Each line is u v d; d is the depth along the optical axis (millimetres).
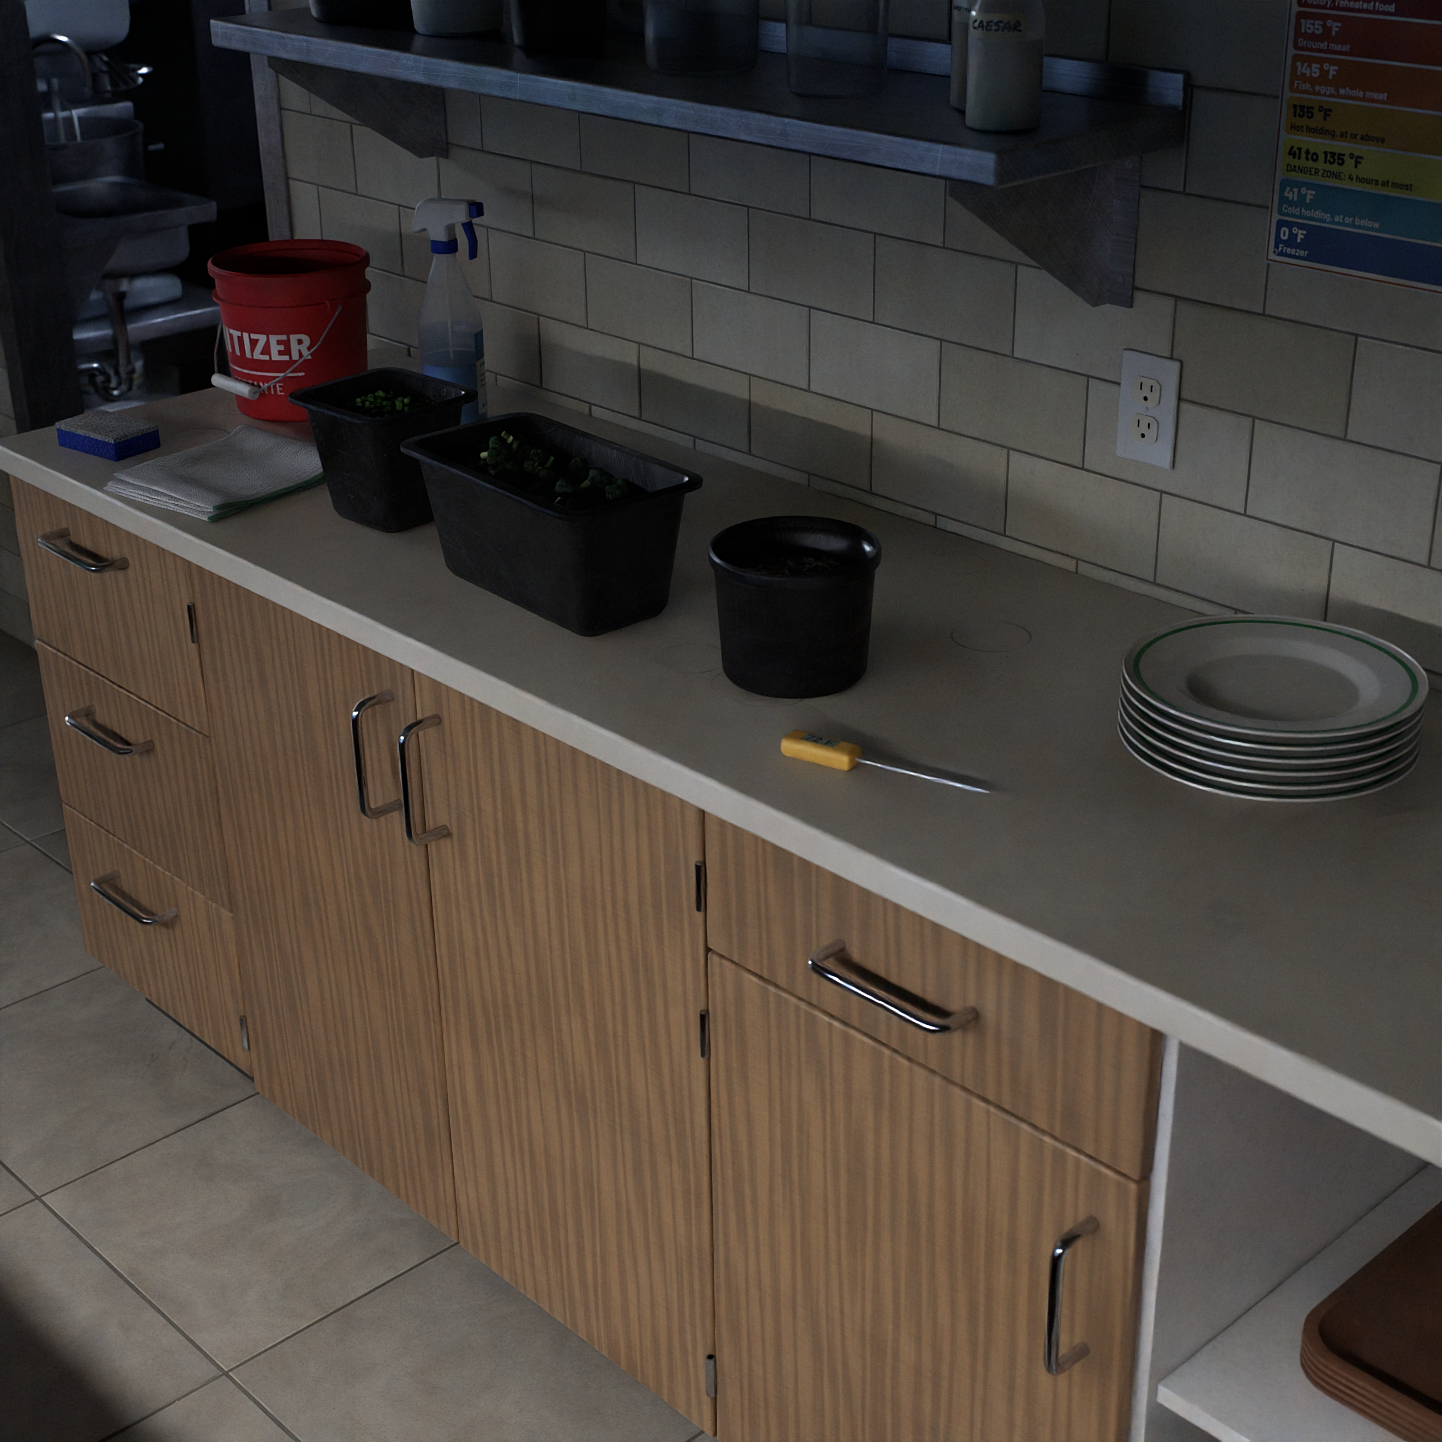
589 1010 2216
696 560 2403
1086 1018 1692
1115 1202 1731
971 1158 1844
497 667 2147
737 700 2069
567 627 2216
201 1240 2764
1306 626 2000
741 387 2663
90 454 2770
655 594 2229
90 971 3354
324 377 2862
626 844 2078
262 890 2683
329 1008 2646
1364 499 2067
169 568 2605
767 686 2064
